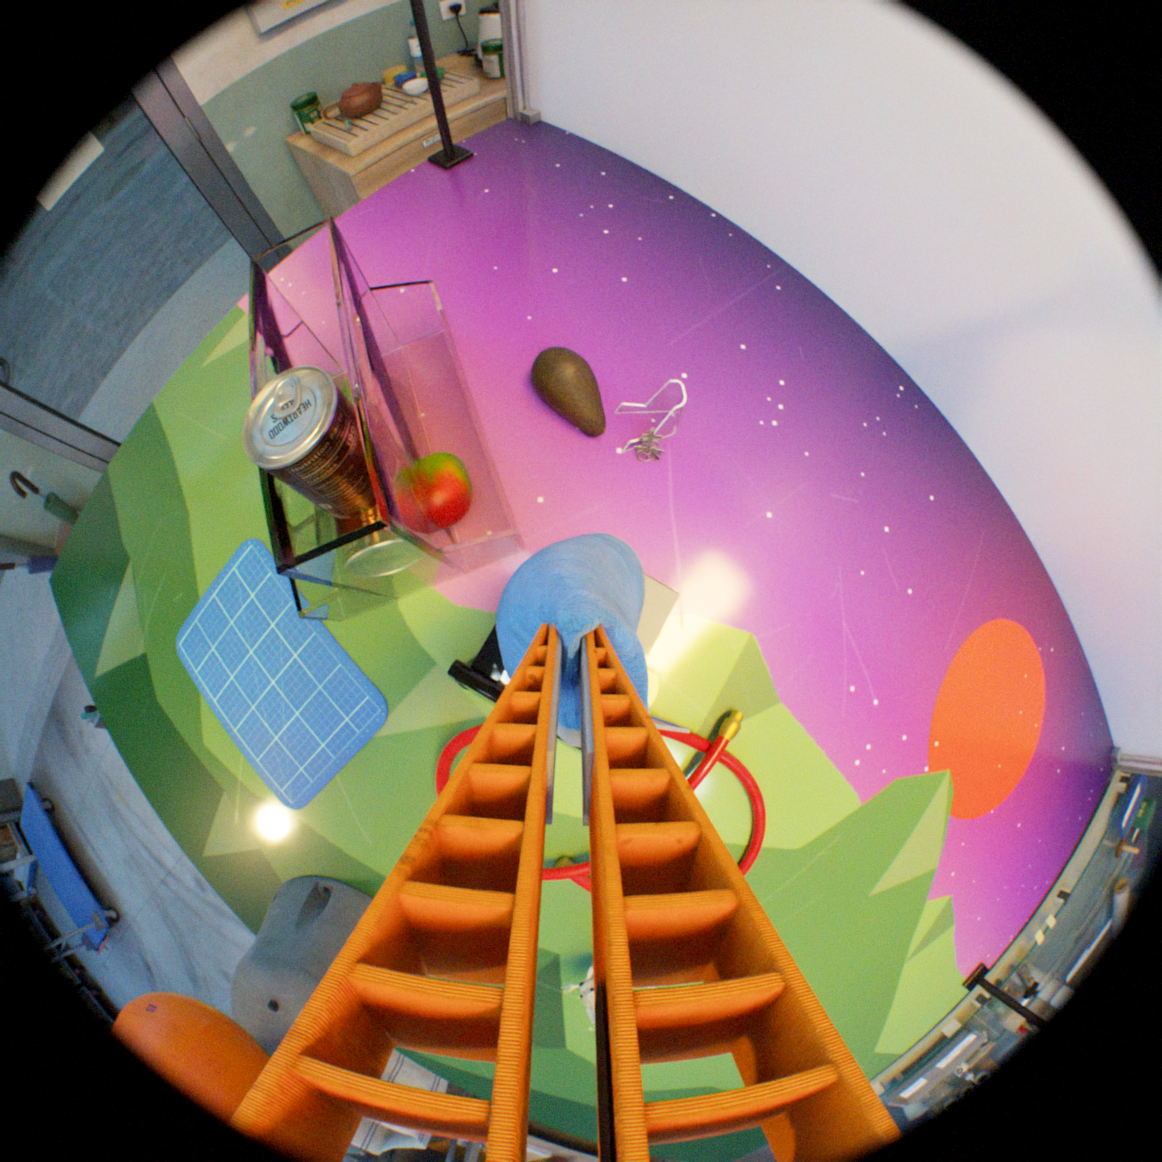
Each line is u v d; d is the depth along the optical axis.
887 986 0.464
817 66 0.269
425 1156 0.851
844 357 0.587
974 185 0.262
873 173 0.362
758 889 0.498
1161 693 0.337
